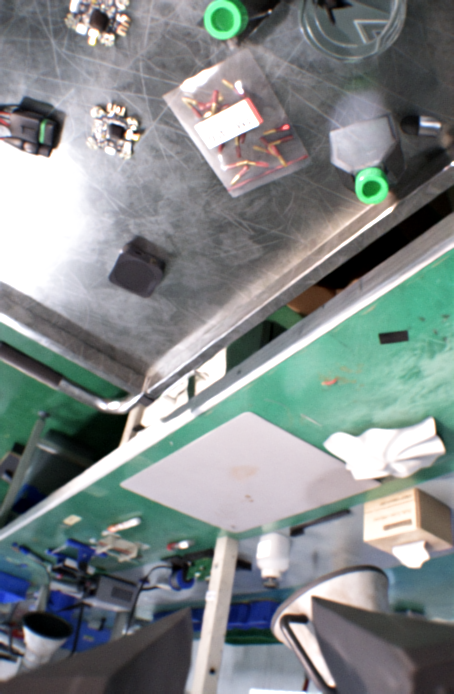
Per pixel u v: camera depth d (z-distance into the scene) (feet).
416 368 1.895
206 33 1.082
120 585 5.484
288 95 1.176
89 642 9.437
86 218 1.575
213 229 1.542
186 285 1.745
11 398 7.905
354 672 0.372
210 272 1.682
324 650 0.453
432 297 1.609
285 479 2.763
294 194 1.400
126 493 3.320
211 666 3.081
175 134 1.306
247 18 0.822
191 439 2.583
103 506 3.608
